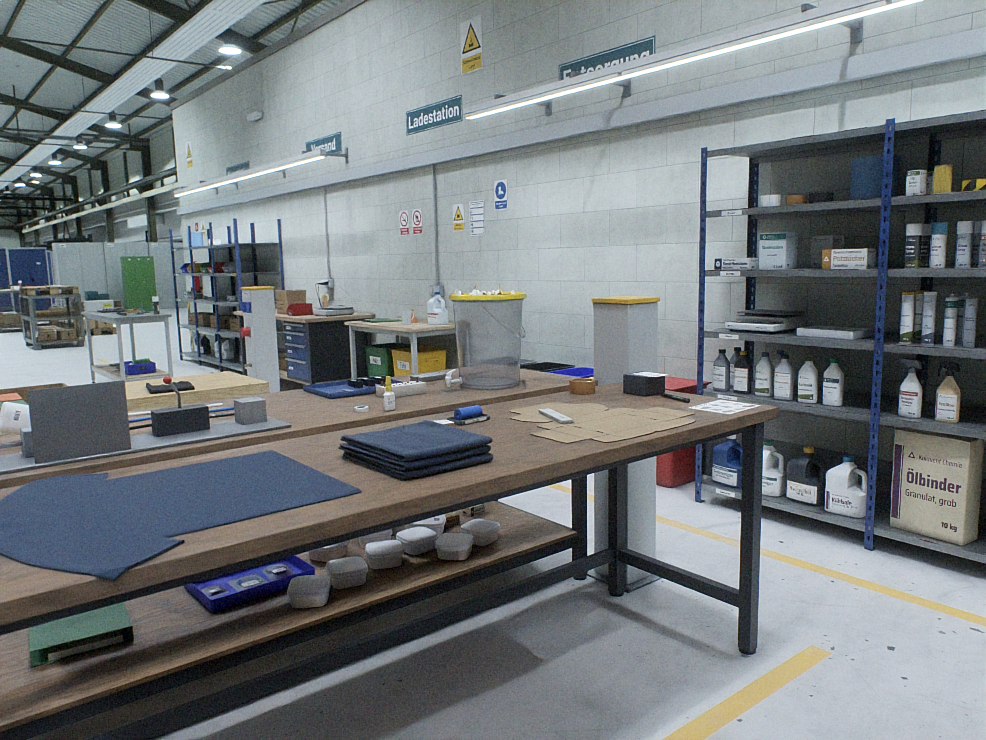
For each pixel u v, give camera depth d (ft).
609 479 10.373
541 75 18.815
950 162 11.927
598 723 7.673
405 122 23.737
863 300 13.220
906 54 12.074
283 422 8.168
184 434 7.696
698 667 8.671
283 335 32.878
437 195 22.819
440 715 7.870
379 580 9.444
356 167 26.414
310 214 29.587
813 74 13.280
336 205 27.851
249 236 34.667
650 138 16.420
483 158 20.931
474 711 7.926
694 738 7.396
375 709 8.002
